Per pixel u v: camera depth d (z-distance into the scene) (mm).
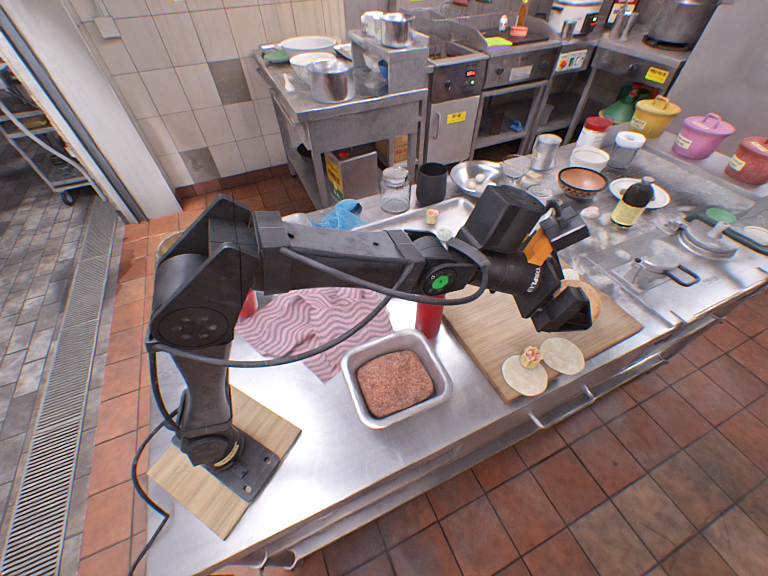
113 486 1264
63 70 1718
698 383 1494
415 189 1101
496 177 1112
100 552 1128
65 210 2521
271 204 2517
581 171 1059
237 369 667
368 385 598
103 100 1865
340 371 660
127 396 1504
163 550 475
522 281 422
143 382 1550
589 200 1040
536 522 1162
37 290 1963
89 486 1263
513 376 618
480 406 607
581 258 865
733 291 769
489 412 600
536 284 427
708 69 1855
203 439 434
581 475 1257
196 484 522
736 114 1811
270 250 259
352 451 560
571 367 628
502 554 1105
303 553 1007
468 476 1263
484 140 2642
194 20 1921
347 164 1774
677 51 2094
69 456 1339
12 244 2256
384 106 1524
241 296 277
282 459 553
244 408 603
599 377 762
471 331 689
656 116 1074
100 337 1727
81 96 1816
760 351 1597
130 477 1281
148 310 1842
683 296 762
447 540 1135
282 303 778
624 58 2231
